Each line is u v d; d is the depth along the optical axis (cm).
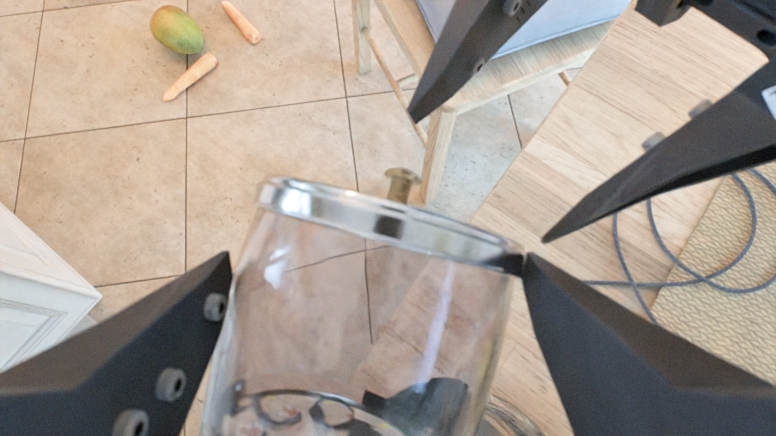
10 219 108.4
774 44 12.5
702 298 37.1
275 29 141.7
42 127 131.9
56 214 122.9
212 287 11.1
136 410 8.6
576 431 10.1
